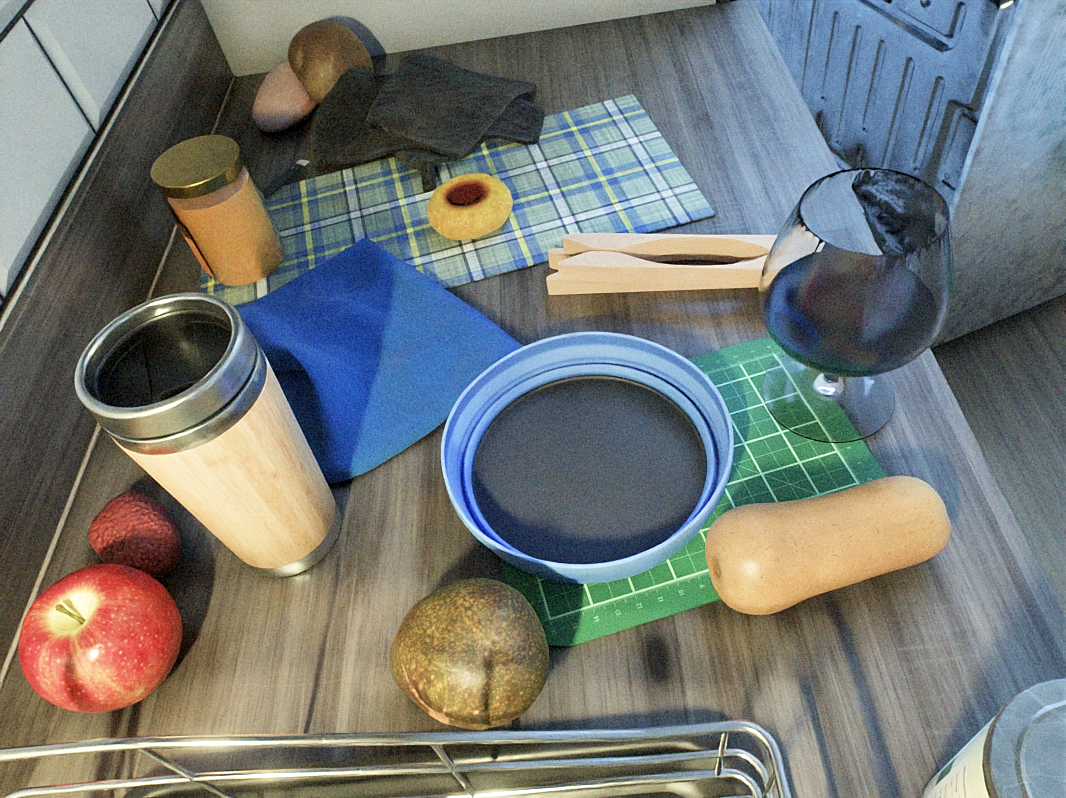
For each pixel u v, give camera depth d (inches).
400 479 20.73
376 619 18.28
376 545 19.55
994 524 17.82
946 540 16.44
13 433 19.86
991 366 64.87
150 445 14.49
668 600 17.57
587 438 20.40
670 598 17.60
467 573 18.74
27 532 19.93
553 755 15.18
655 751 15.06
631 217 26.18
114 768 16.87
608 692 16.56
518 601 15.15
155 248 27.69
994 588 16.90
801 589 15.83
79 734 17.45
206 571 19.70
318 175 30.34
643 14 35.17
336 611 18.54
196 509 16.57
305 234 27.89
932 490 16.60
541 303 24.27
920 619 16.69
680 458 19.74
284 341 22.29
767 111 29.22
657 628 17.29
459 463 20.14
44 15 23.80
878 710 15.66
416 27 35.11
